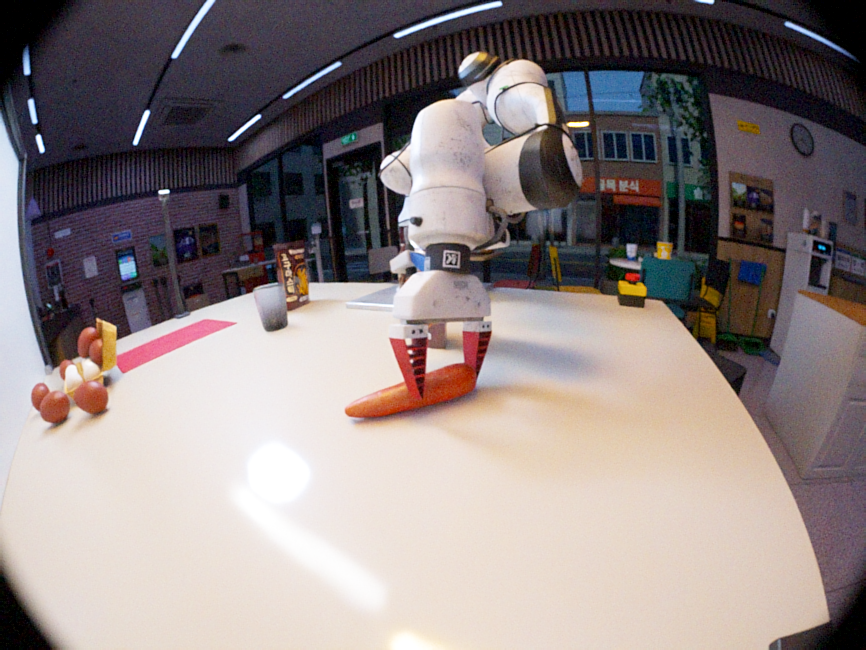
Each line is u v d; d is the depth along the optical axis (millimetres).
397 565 158
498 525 185
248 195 4843
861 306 489
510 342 511
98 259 2728
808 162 1019
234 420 316
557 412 310
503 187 328
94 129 1598
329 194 3822
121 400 337
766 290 1711
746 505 132
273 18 1512
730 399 265
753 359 1677
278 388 395
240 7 1191
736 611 65
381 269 2991
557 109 324
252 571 139
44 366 408
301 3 1426
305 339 591
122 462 207
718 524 131
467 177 288
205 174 4220
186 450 251
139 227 3322
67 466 163
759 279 1695
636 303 662
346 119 3293
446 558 163
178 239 4061
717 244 1895
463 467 247
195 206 4229
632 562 133
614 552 145
